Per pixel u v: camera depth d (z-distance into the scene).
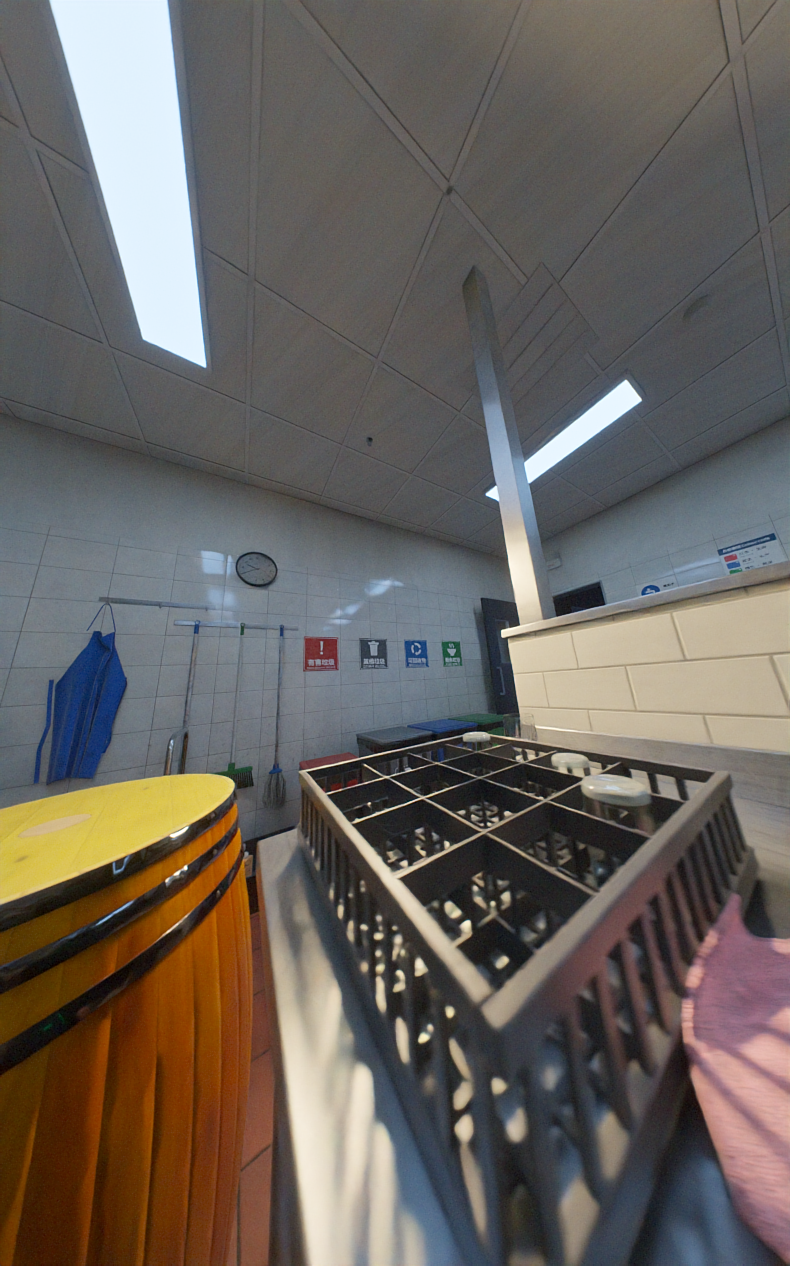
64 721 1.451
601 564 3.039
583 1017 0.160
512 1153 0.121
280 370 1.511
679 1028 0.148
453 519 3.031
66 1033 0.275
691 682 0.508
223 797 0.517
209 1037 0.373
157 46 0.723
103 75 0.752
